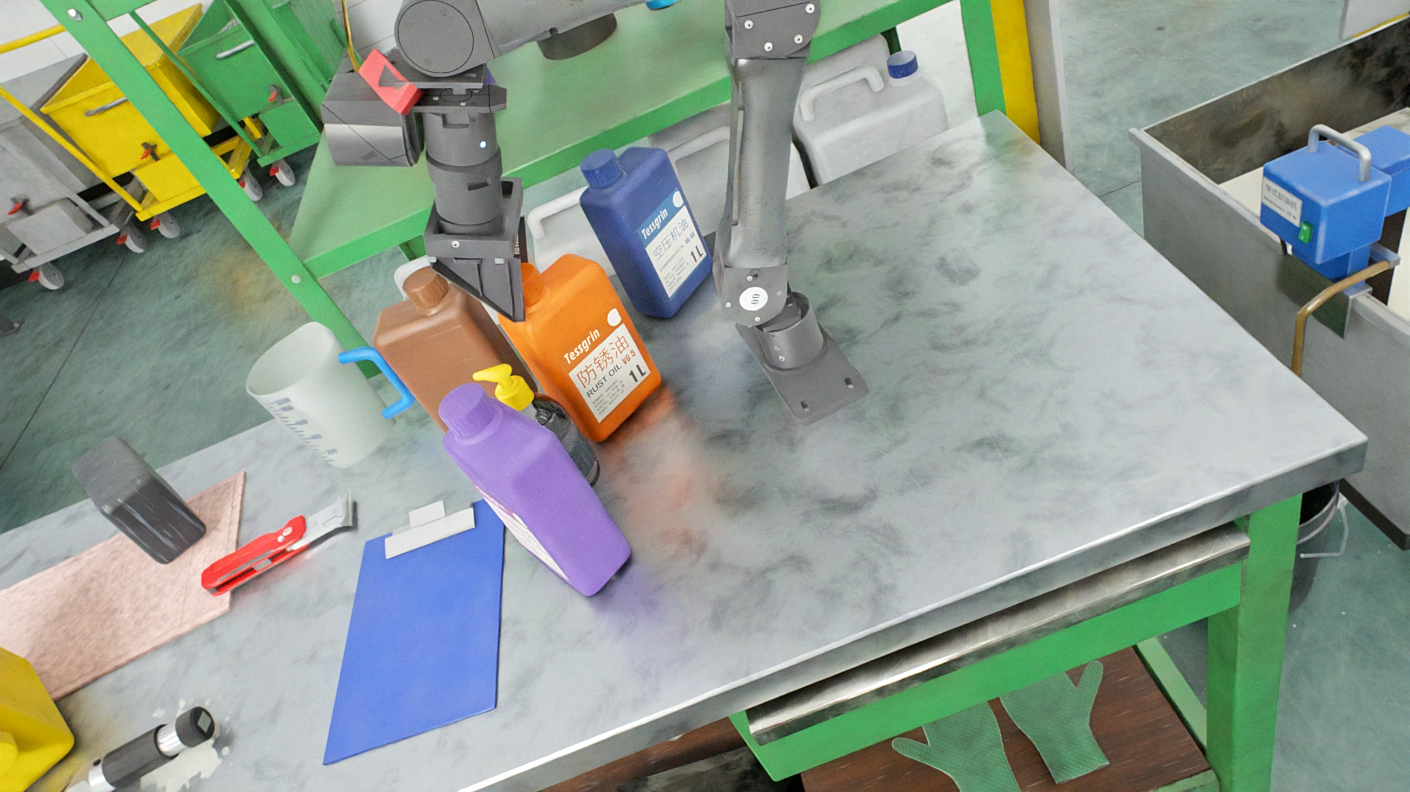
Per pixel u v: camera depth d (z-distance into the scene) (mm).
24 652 1035
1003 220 994
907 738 1296
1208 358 776
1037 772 1207
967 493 761
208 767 831
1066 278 899
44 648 1028
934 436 815
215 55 3827
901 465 805
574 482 753
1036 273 919
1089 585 724
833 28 1078
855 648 712
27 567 1163
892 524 765
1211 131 1591
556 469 736
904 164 1134
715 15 1228
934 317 923
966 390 841
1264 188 1169
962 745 1259
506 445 729
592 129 1107
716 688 713
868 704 740
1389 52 1568
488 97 725
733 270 834
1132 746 1191
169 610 1001
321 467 1100
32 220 4045
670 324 1066
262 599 968
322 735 813
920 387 863
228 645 936
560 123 1152
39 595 1104
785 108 742
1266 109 1587
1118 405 773
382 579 923
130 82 956
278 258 1108
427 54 683
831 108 1285
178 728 834
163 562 1032
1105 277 883
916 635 718
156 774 847
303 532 998
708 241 1163
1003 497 747
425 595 887
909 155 1145
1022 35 1383
